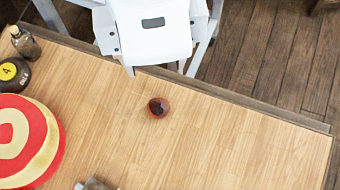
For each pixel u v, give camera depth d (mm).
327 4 1455
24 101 604
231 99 701
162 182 619
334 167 1304
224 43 1499
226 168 625
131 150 640
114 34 400
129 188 616
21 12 1464
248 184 614
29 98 620
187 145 641
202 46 1267
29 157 567
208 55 1481
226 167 626
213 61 1470
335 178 1297
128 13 325
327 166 621
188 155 635
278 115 688
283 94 1414
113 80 689
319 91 1415
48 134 581
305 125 679
